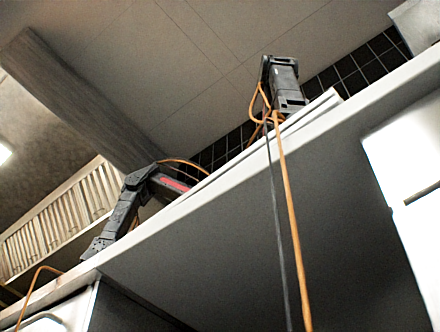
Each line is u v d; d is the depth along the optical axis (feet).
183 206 2.232
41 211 8.800
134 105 7.616
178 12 6.562
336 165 1.959
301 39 6.816
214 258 2.376
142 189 3.952
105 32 6.760
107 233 3.449
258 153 2.109
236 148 7.357
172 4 6.481
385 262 2.403
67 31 6.736
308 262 2.394
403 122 1.678
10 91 7.384
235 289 2.559
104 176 7.902
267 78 3.205
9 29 6.677
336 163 1.951
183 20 6.644
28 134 7.976
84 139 6.440
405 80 1.691
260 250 2.329
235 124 7.847
